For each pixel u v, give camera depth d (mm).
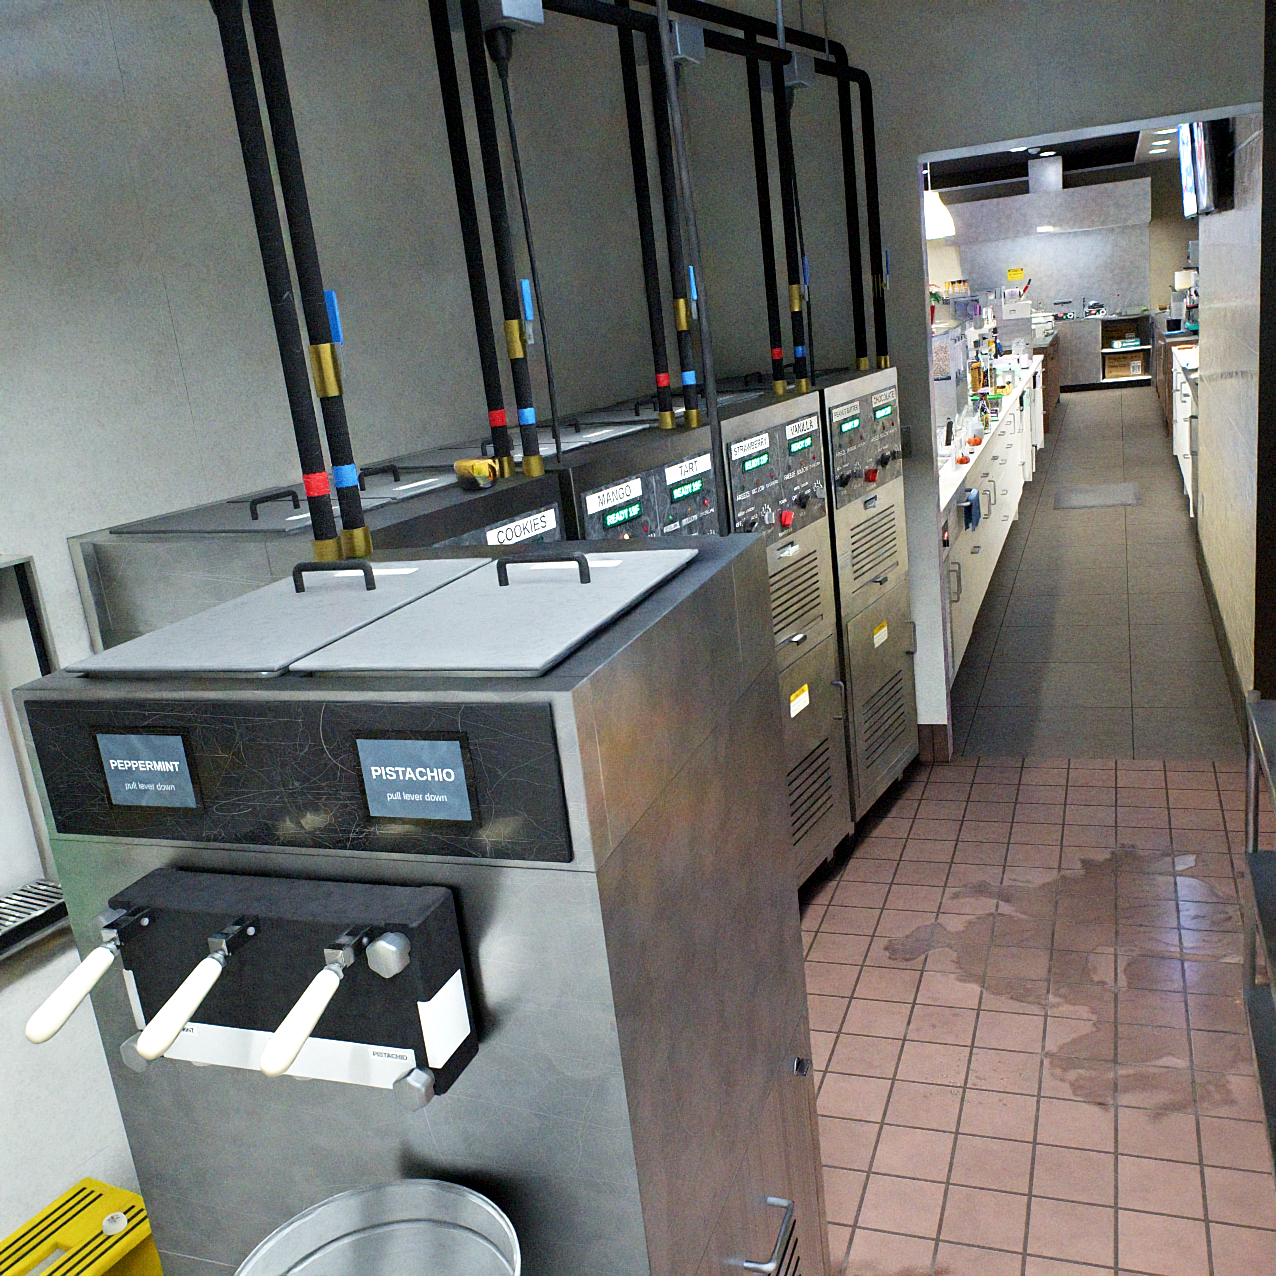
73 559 2328
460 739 1064
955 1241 2354
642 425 2988
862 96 3811
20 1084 2281
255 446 2697
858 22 4010
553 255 3624
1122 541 7716
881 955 3370
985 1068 2847
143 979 1192
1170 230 15762
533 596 1320
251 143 1549
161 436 2489
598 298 3838
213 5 1767
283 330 1609
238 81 1530
